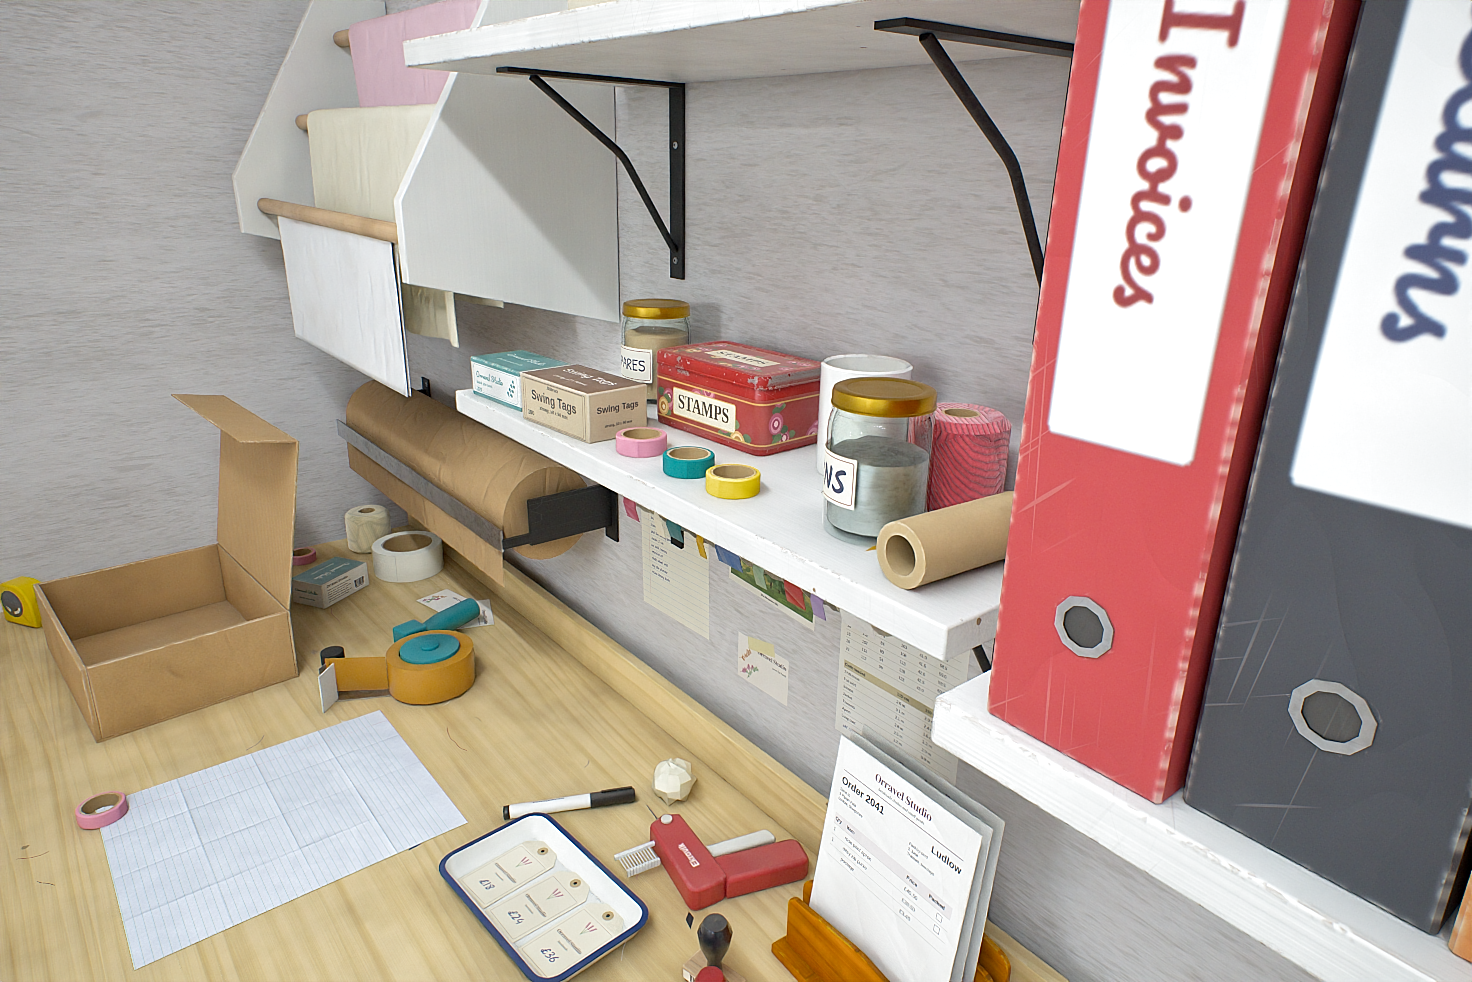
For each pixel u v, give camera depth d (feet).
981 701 1.251
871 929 2.471
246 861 3.041
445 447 4.219
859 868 2.500
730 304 3.105
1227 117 0.863
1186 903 2.215
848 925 2.541
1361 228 0.824
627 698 3.956
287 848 3.097
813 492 2.322
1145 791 1.063
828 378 2.353
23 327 4.475
